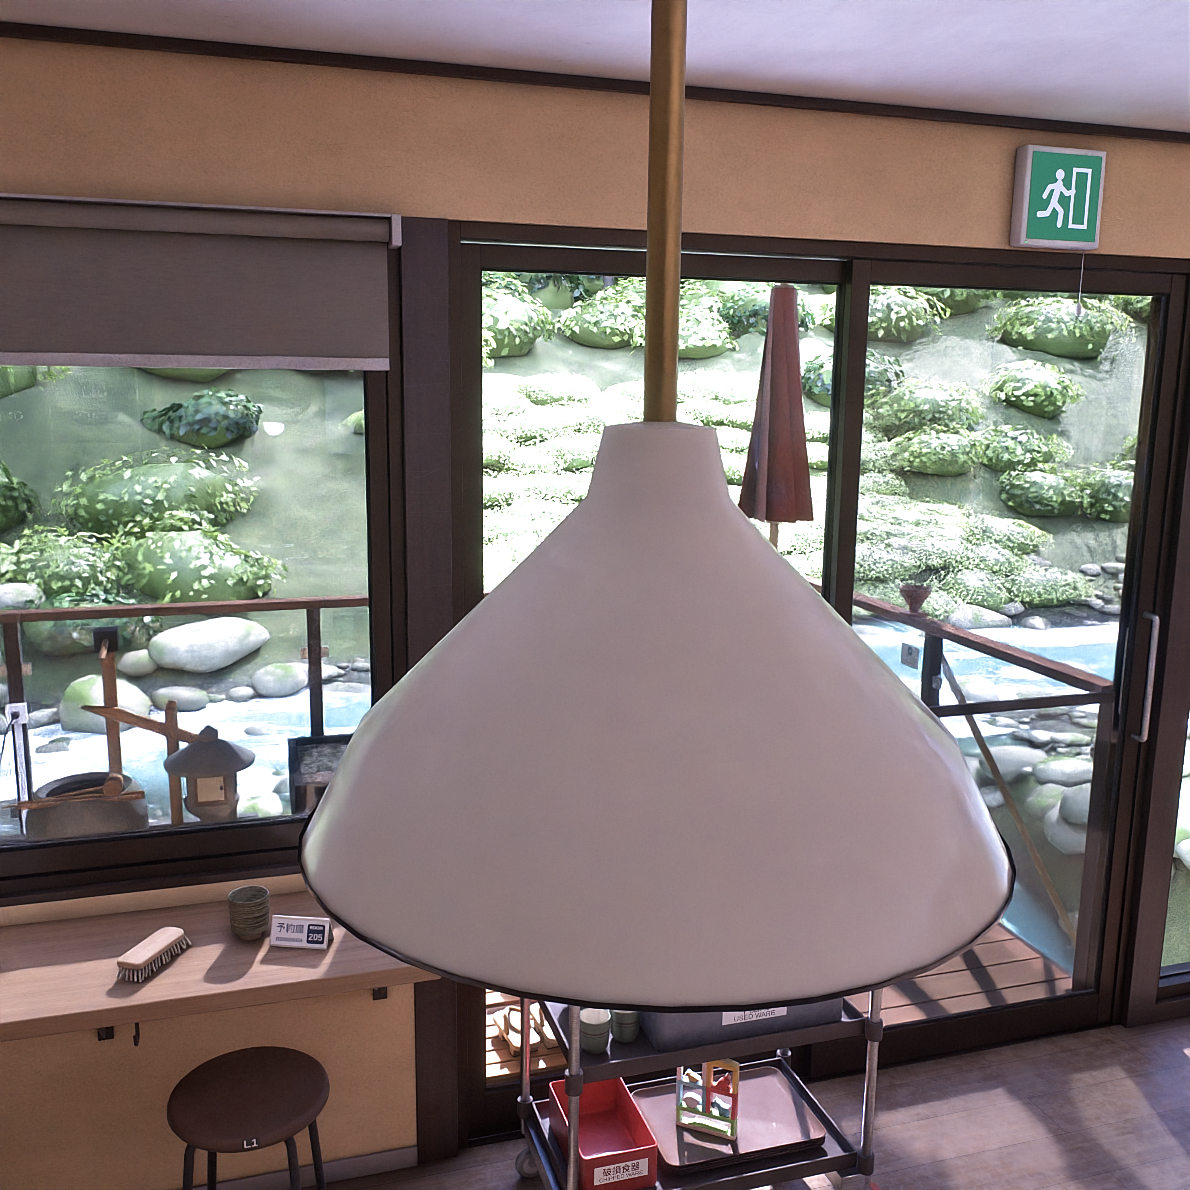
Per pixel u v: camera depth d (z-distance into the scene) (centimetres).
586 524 39.2
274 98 223.5
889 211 266.8
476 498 256.1
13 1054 241.6
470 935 32.3
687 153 250.0
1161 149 285.8
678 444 38.7
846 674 37.2
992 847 38.1
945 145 268.0
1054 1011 330.5
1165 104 256.7
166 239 222.4
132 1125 252.1
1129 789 323.8
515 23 203.7
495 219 240.3
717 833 32.0
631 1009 30.6
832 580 285.2
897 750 36.1
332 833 37.8
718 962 31.0
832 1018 248.1
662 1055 232.9
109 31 211.3
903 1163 276.7
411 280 237.0
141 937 231.8
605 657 35.4
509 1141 283.0
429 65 228.8
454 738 35.7
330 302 233.5
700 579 37.0
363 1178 269.3
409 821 34.7
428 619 251.1
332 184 229.5
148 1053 250.2
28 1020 202.0
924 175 267.8
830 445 282.0
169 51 216.1
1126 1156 280.2
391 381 241.9
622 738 33.7
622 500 38.9
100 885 241.7
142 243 221.3
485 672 37.0
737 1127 259.9
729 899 31.5
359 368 237.1
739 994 30.8
